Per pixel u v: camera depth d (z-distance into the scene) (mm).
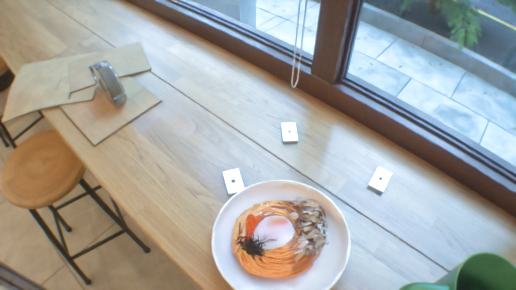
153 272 1269
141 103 710
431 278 479
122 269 1266
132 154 623
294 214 492
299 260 459
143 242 1353
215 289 465
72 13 1012
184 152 631
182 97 732
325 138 665
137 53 836
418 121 622
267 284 464
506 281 333
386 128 659
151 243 1352
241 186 576
